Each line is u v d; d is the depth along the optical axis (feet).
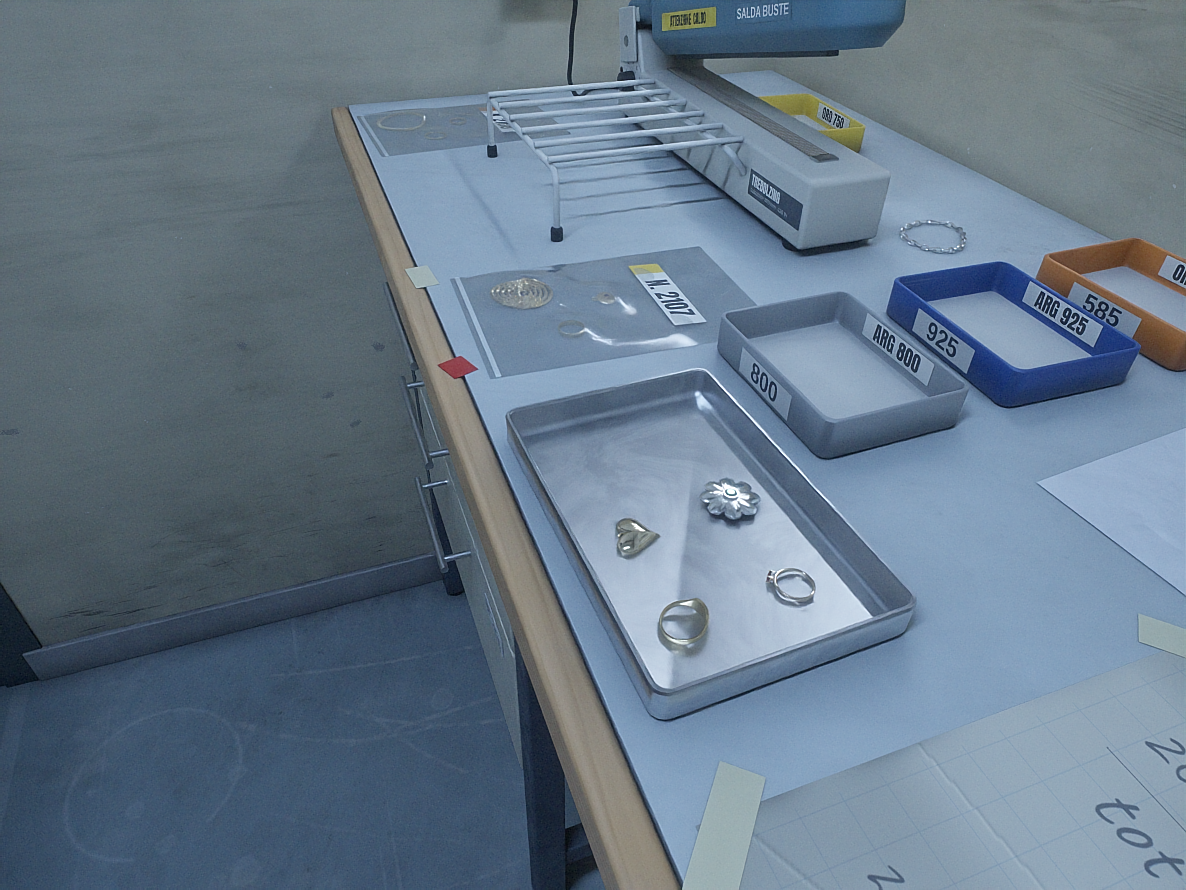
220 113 3.205
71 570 4.224
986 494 1.499
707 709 1.133
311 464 4.353
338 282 3.794
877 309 2.042
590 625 1.244
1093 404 1.732
